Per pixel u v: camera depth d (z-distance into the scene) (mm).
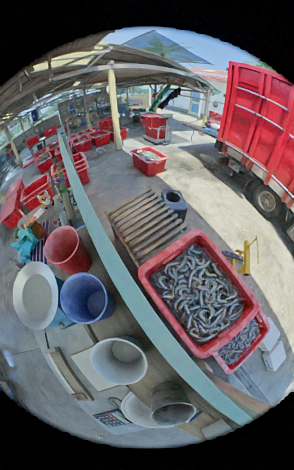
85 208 222
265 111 710
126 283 161
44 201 774
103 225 1772
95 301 280
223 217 1842
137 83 3938
